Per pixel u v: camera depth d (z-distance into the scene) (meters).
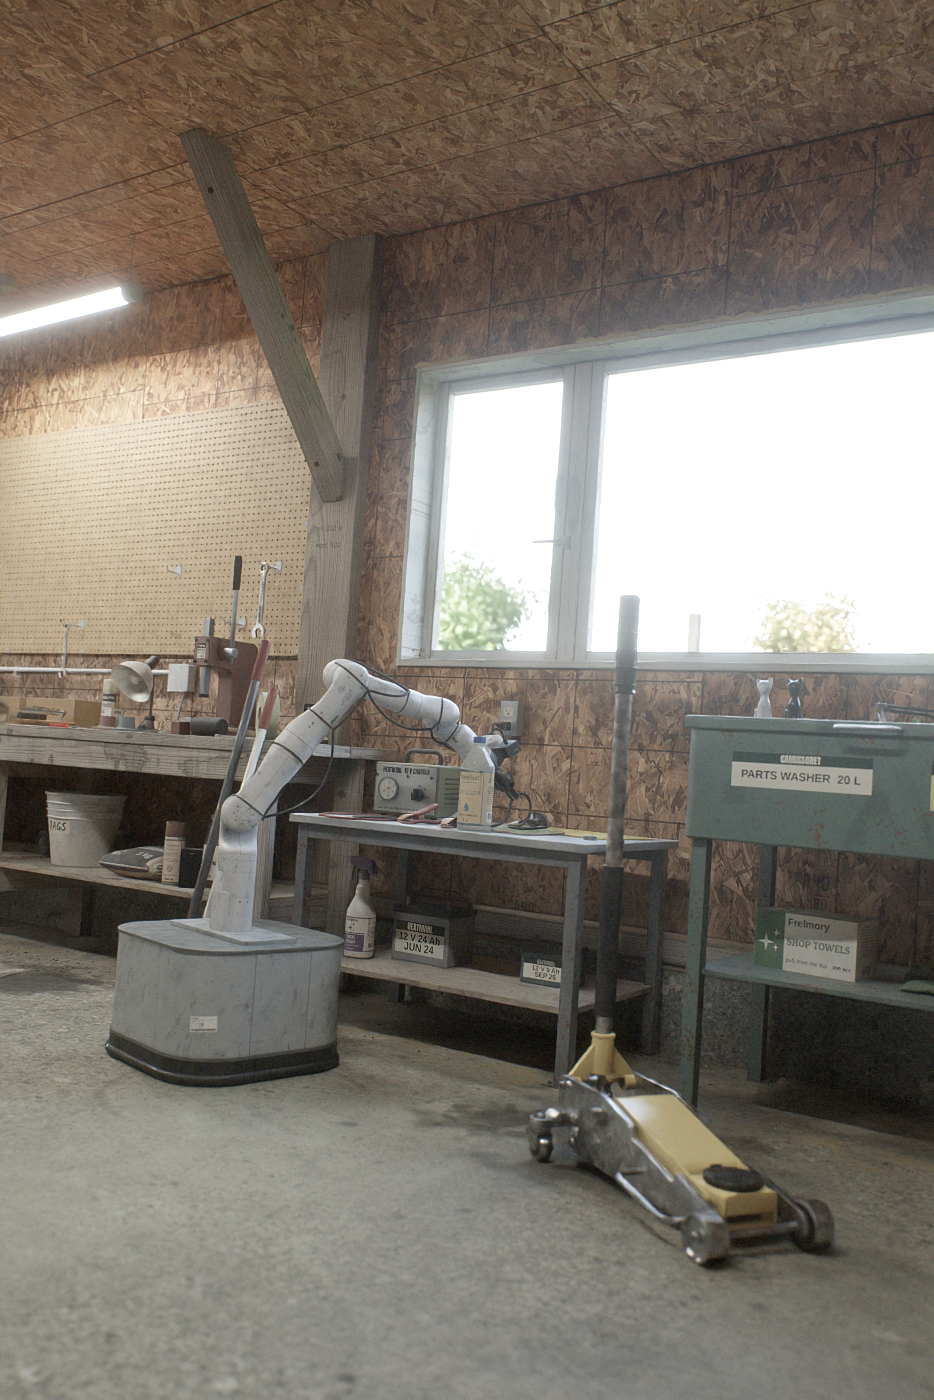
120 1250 1.762
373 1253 1.813
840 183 3.306
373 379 4.145
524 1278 1.761
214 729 3.677
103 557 4.824
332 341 4.198
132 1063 2.744
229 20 2.987
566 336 3.749
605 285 3.687
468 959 3.368
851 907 3.140
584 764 3.600
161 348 4.768
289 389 3.933
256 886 3.513
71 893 4.565
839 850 2.481
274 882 4.126
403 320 4.109
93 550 4.861
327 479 4.088
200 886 3.385
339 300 4.194
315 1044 2.812
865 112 3.201
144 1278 1.676
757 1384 1.497
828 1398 1.474
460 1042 3.224
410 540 4.027
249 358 4.497
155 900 4.382
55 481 5.027
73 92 3.371
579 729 3.618
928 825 2.388
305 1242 1.837
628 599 2.400
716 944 3.250
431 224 4.045
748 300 3.427
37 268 4.660
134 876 3.909
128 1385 1.395
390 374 4.122
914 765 2.412
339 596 4.092
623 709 2.394
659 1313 1.676
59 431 5.038
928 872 3.043
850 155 3.296
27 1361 1.433
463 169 3.655
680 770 3.431
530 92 3.214
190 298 4.698
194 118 3.465
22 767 4.416
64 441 5.015
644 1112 2.169
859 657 3.287
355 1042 3.143
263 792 2.895
